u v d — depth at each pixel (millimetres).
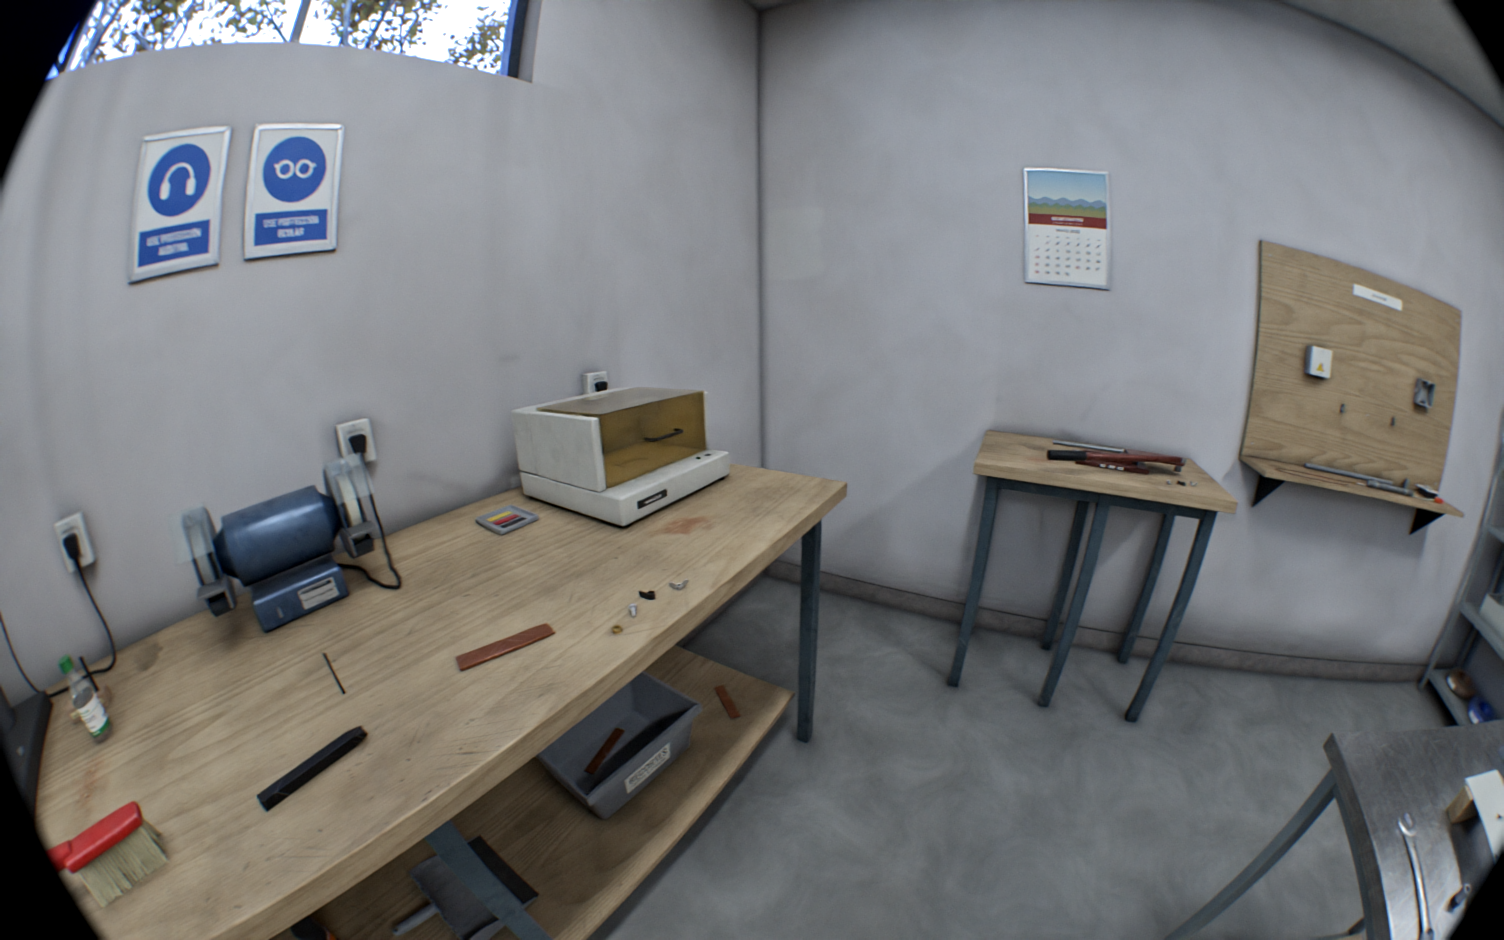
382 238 729
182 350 397
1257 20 646
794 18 1597
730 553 824
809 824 1109
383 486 833
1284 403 1103
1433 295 543
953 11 1295
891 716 1508
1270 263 1009
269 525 483
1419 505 652
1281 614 1232
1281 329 1049
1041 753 1256
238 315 492
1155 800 955
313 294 626
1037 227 1453
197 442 450
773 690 1428
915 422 1903
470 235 914
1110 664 1607
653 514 991
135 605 311
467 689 461
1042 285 1512
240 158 393
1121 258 1335
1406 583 808
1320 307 927
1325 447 1025
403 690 437
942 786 1198
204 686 311
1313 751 817
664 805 999
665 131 1384
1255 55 734
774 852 1022
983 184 1504
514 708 445
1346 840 428
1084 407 1550
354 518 608
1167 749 1125
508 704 450
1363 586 970
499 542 843
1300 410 1067
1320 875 400
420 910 546
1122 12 970
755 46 1697
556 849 832
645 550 832
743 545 854
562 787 1015
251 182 431
